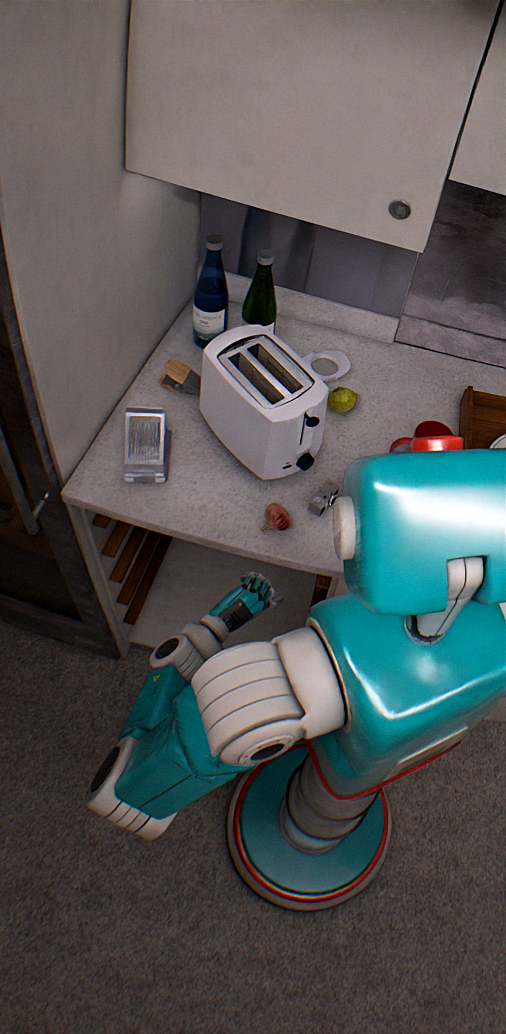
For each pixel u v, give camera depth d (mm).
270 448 967
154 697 538
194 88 807
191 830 1019
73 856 874
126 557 1159
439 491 405
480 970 920
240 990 766
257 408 946
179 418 1071
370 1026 771
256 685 397
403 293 1386
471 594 408
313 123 835
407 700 410
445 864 1118
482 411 1341
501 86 808
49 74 619
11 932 694
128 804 393
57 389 805
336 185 885
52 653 1231
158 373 1141
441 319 1569
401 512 389
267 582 756
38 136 631
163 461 941
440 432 1178
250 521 949
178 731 385
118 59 766
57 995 632
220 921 874
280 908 937
